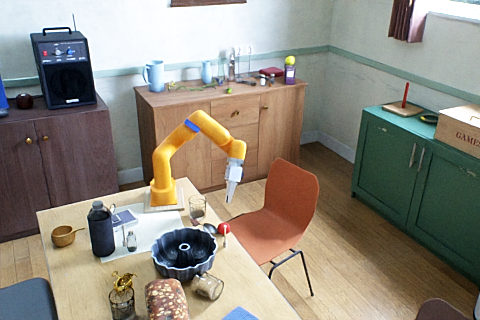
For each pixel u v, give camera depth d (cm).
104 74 334.7
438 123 283.0
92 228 181.3
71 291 171.8
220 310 164.2
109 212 181.5
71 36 288.3
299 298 268.5
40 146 290.0
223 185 374.6
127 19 328.1
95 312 162.9
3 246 307.2
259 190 375.4
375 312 261.0
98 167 314.0
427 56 328.5
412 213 310.9
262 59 394.9
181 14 344.8
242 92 342.2
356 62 394.1
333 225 334.0
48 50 279.4
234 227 255.3
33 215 307.1
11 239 312.0
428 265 298.3
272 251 237.4
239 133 356.0
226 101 338.0
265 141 372.0
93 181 316.7
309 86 432.3
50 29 287.2
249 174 378.8
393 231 329.7
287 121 374.1
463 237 279.5
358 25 383.6
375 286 279.4
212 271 182.0
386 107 329.5
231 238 201.1
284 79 368.3
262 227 256.7
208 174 358.5
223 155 357.7
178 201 224.3
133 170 379.3
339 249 309.6
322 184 386.6
